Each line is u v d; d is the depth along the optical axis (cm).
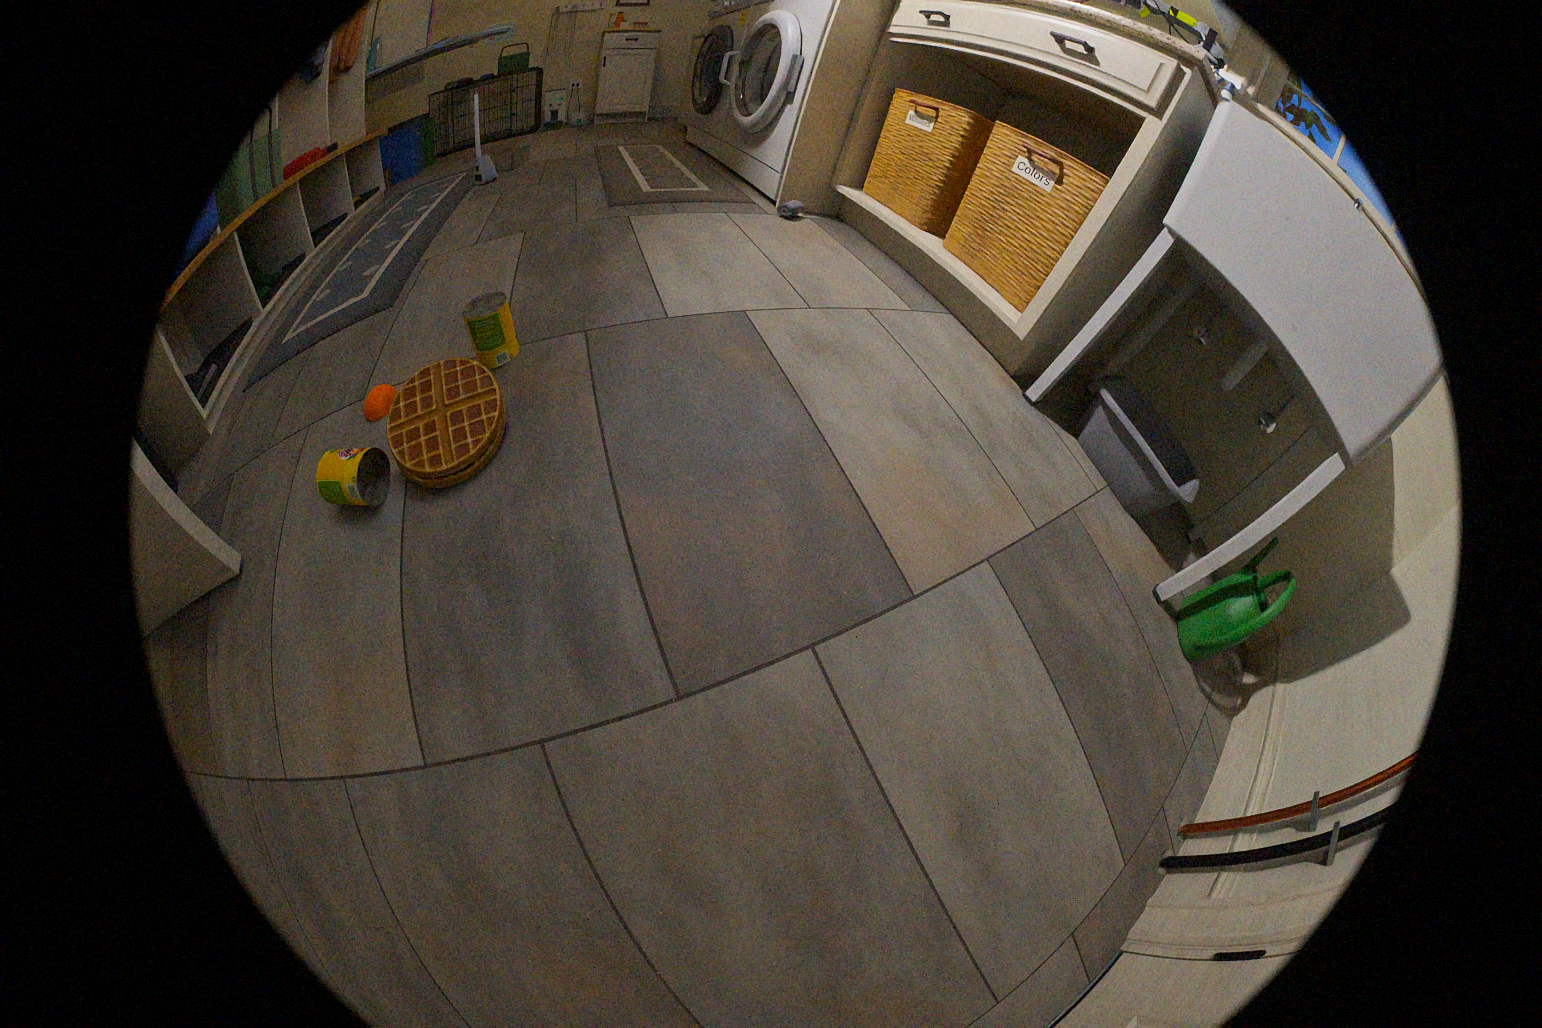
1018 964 22.4
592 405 50.0
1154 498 63.7
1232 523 70.6
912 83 73.1
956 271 80.3
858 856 30.2
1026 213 63.0
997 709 41.8
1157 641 54.8
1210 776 40.9
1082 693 45.5
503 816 23.7
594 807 27.3
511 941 15.9
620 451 47.4
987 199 69.8
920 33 47.5
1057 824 34.4
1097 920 25.5
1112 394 80.6
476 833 21.6
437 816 20.7
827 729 36.8
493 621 33.1
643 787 29.7
